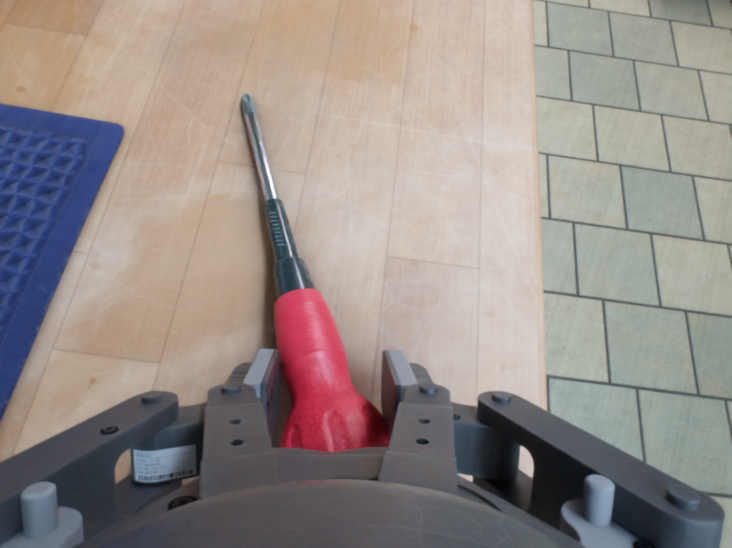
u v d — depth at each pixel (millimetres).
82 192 211
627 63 1510
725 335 1171
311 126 239
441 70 261
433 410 107
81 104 234
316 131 238
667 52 1543
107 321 194
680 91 1480
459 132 245
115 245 207
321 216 220
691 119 1442
